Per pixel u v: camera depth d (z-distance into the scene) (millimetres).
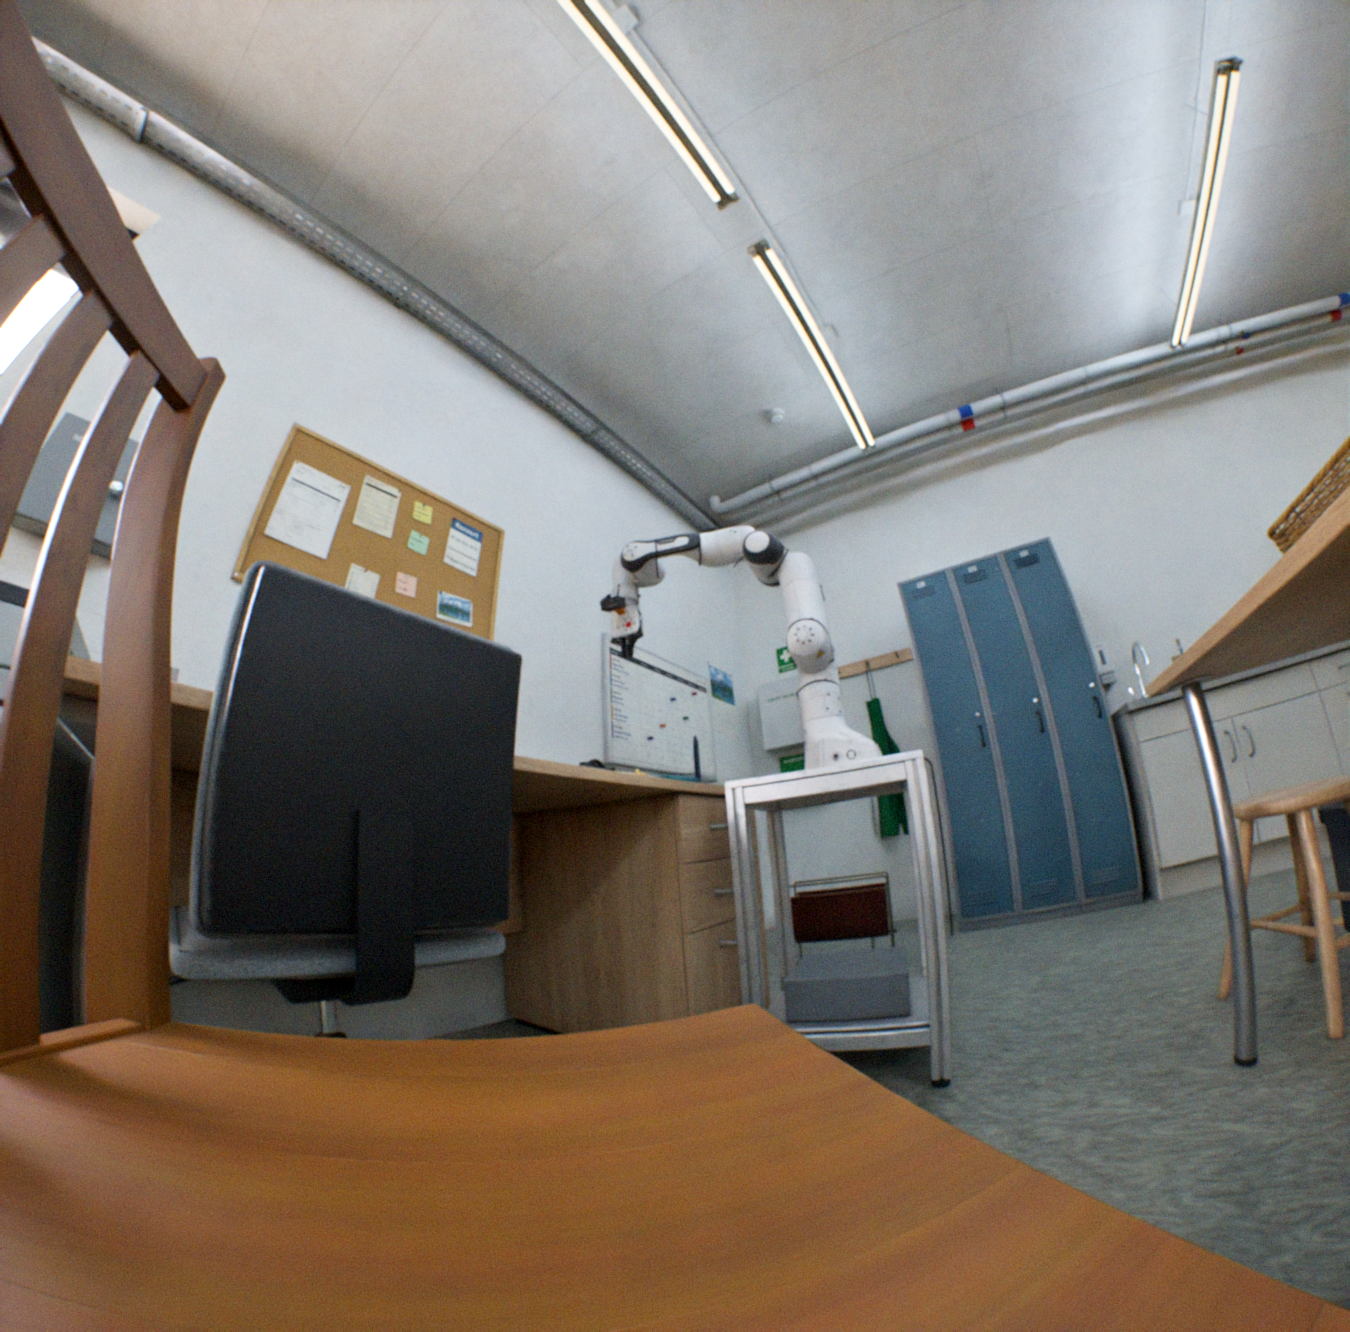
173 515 271
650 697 2495
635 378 2482
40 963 333
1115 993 856
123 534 242
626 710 2310
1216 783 563
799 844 3040
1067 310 1841
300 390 1206
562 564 2205
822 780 1008
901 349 2280
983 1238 67
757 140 1265
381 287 1486
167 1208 58
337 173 1116
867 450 2915
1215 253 1247
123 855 186
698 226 1641
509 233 1571
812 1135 134
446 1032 1187
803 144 1271
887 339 2223
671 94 1087
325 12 586
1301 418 1496
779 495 3374
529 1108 165
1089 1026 755
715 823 1288
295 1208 78
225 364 976
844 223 1604
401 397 1572
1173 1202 254
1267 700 1276
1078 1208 64
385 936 458
